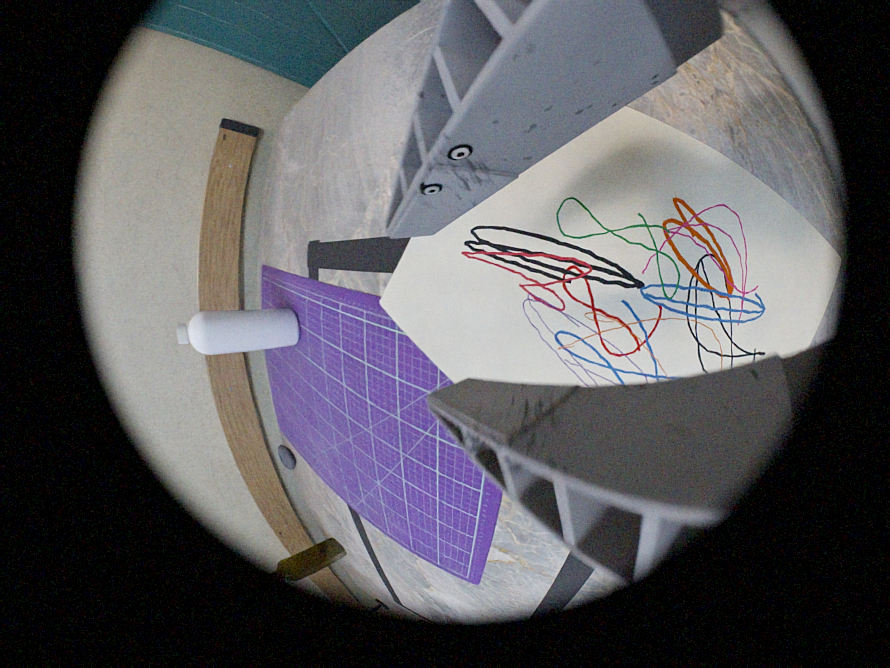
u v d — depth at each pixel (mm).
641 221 132
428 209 60
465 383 66
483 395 54
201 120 410
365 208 271
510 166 51
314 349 313
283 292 388
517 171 55
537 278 165
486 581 126
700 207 111
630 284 132
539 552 115
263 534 268
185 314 370
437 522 176
